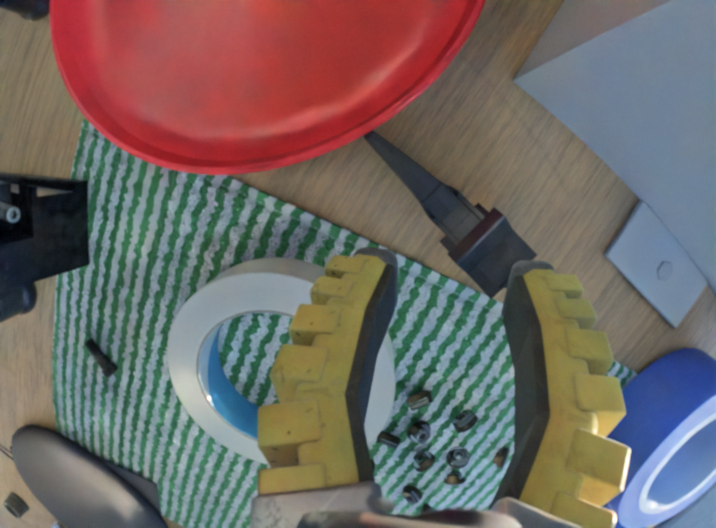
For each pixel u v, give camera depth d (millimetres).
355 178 157
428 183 138
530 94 137
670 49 53
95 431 227
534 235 157
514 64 134
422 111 145
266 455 64
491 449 194
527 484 51
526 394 74
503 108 141
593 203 149
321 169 158
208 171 139
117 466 231
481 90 140
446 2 124
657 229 145
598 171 144
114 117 145
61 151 164
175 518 252
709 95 54
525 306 87
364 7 131
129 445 226
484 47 133
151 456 226
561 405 61
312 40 138
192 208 165
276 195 163
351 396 71
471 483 205
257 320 180
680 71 57
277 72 144
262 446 62
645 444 139
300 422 65
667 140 86
